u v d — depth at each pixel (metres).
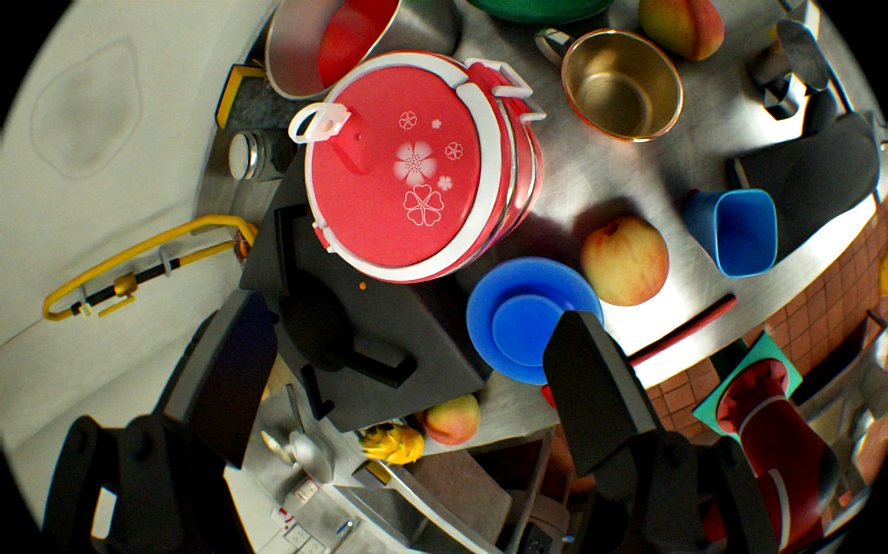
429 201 0.158
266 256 0.404
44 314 0.147
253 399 0.055
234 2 0.176
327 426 0.676
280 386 0.726
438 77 0.133
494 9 0.182
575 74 0.191
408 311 0.312
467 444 0.463
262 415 0.951
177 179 0.375
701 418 0.430
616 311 0.287
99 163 0.185
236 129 0.282
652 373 0.287
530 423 0.390
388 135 0.151
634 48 0.136
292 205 0.316
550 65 0.225
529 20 0.176
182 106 0.263
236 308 0.052
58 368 0.252
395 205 0.166
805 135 0.100
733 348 0.462
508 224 0.188
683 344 0.259
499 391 0.392
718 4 0.094
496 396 0.398
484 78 0.127
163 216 0.409
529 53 0.228
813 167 0.098
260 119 0.302
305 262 0.362
